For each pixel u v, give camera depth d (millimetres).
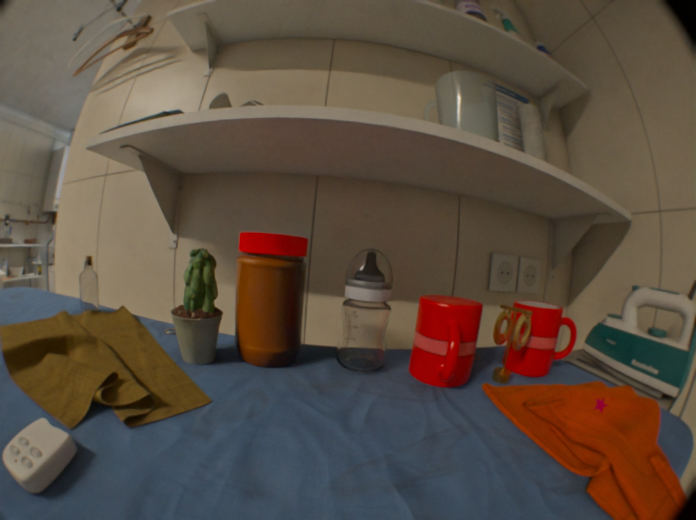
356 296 273
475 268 480
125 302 469
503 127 462
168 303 472
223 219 465
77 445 69
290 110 243
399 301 480
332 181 465
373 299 268
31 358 103
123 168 451
